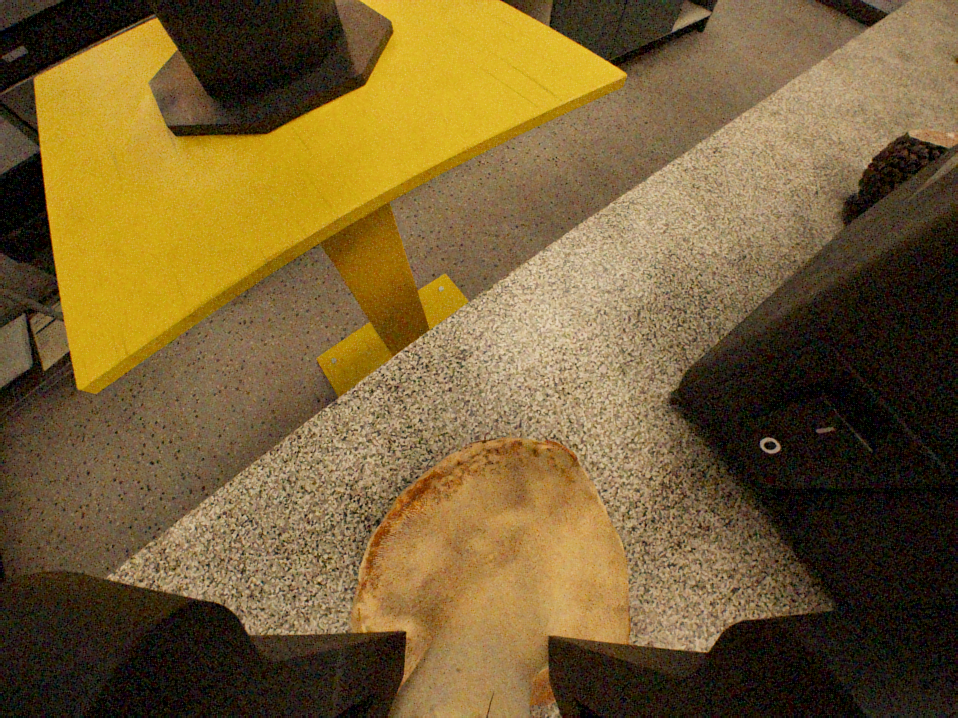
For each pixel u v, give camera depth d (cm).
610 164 144.6
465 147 21.2
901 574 7.4
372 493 12.1
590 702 5.2
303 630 10.5
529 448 9.4
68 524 97.8
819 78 20.5
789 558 10.8
